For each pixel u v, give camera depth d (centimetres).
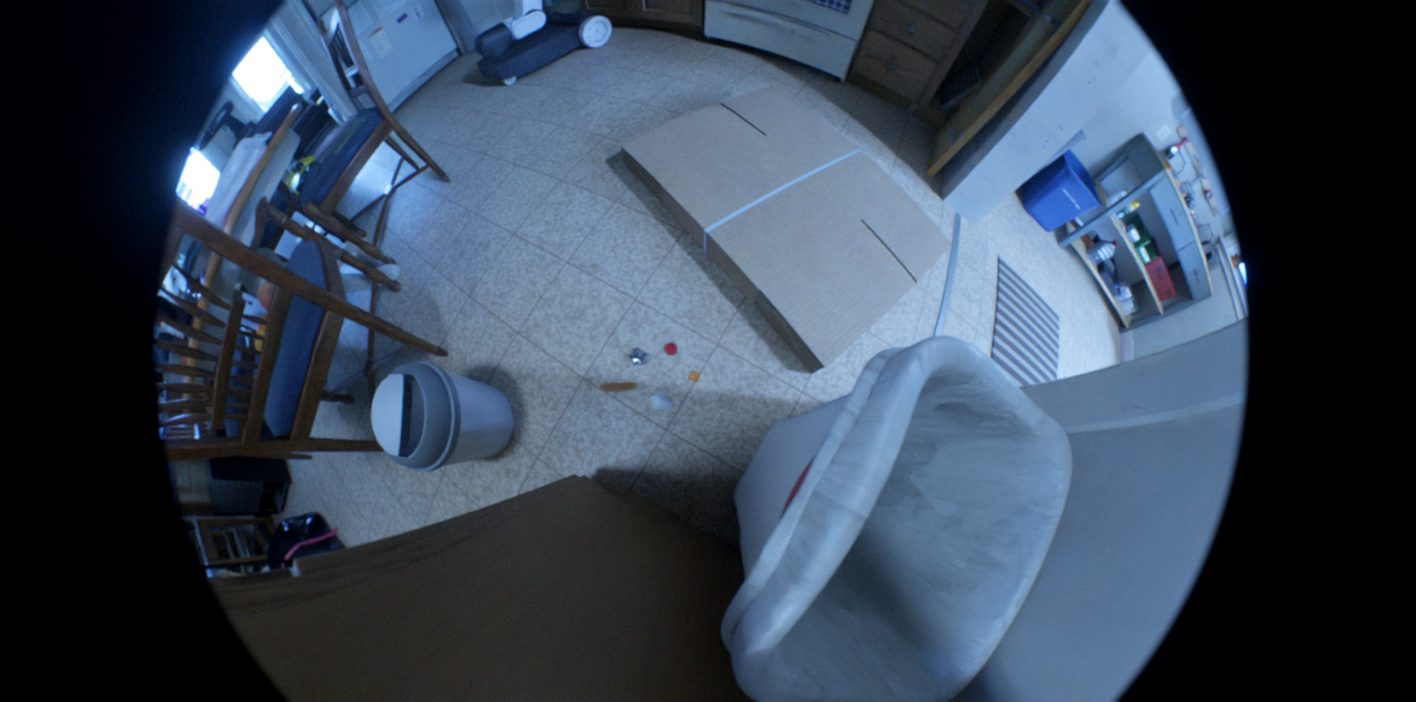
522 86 111.0
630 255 86.2
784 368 79.4
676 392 77.7
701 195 79.2
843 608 32.7
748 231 76.7
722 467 73.7
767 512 37.6
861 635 25.9
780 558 21.7
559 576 26.7
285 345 28.9
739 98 90.7
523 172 94.7
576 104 104.2
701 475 73.2
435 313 82.0
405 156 86.9
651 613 28.4
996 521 24.3
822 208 79.1
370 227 92.2
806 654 20.2
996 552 21.5
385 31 60.1
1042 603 13.2
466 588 16.7
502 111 105.8
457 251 87.2
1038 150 49.1
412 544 16.4
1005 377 20.1
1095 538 11.4
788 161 83.1
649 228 88.3
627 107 102.7
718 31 106.9
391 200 95.3
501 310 82.2
